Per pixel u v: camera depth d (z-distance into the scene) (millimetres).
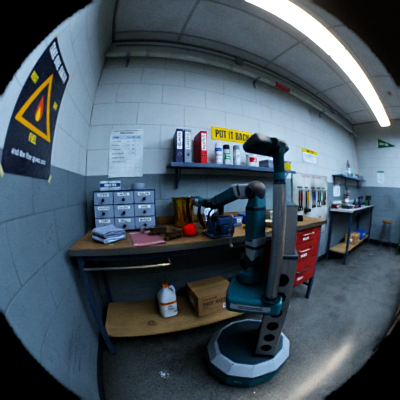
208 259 1702
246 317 1420
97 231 893
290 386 509
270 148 602
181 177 1557
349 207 2178
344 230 2798
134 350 952
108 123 1286
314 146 2234
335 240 2651
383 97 1188
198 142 1429
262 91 1836
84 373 391
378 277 1343
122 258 880
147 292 1500
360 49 554
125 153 1362
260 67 1820
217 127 1645
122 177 1375
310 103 2071
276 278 609
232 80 1680
